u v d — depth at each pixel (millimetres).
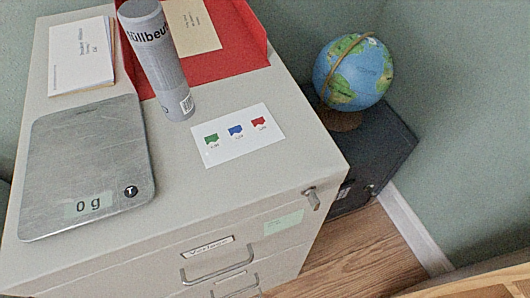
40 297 391
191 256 473
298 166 408
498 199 843
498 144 791
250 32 591
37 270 343
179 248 427
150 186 380
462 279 611
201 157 425
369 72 788
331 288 1235
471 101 826
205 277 502
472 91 813
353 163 953
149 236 360
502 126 765
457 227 1029
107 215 360
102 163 405
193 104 464
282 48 1022
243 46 569
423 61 943
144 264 430
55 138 435
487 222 904
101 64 543
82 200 373
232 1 657
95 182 388
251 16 548
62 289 396
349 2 964
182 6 662
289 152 423
